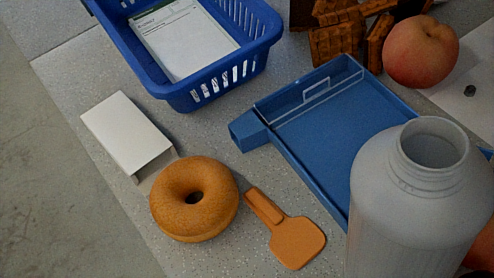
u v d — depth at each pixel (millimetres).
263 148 559
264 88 611
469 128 534
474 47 599
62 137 1837
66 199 1671
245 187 532
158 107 619
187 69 644
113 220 1596
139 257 1507
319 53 592
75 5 767
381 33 560
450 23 629
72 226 1606
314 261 473
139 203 540
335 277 461
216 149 567
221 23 691
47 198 1685
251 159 552
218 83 584
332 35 584
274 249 481
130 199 545
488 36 606
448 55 523
